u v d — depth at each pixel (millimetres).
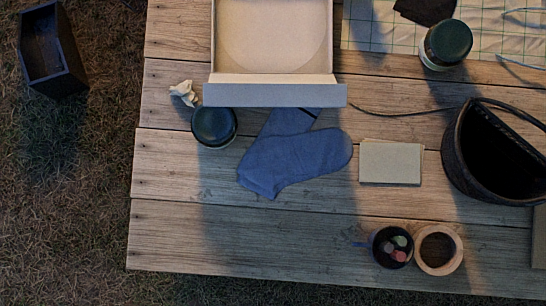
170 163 1784
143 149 1785
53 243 2519
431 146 1799
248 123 1793
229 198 1783
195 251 1775
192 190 1782
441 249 1787
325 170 1788
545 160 1615
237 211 1782
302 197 1787
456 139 1610
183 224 1778
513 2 1820
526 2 1821
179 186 1782
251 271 1775
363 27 1810
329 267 1780
